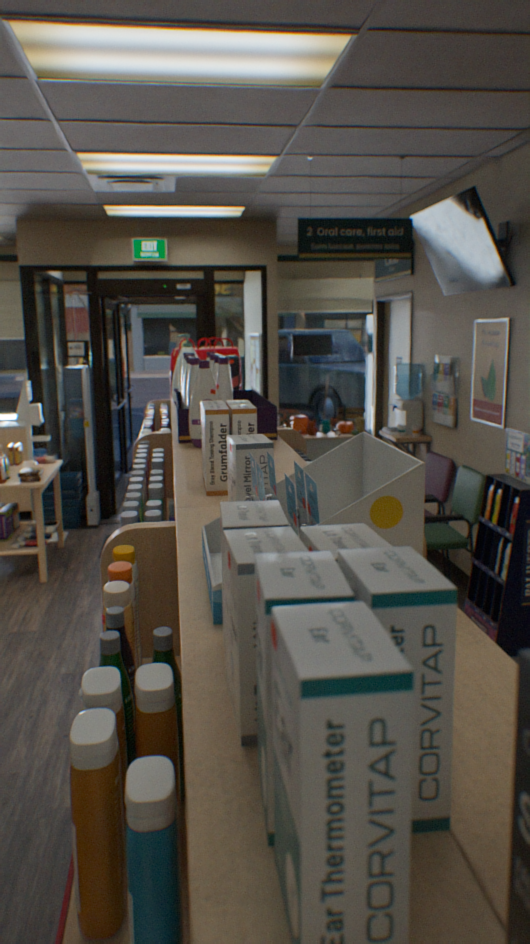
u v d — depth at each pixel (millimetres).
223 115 3540
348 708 343
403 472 880
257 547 590
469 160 4590
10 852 2661
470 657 727
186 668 711
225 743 582
